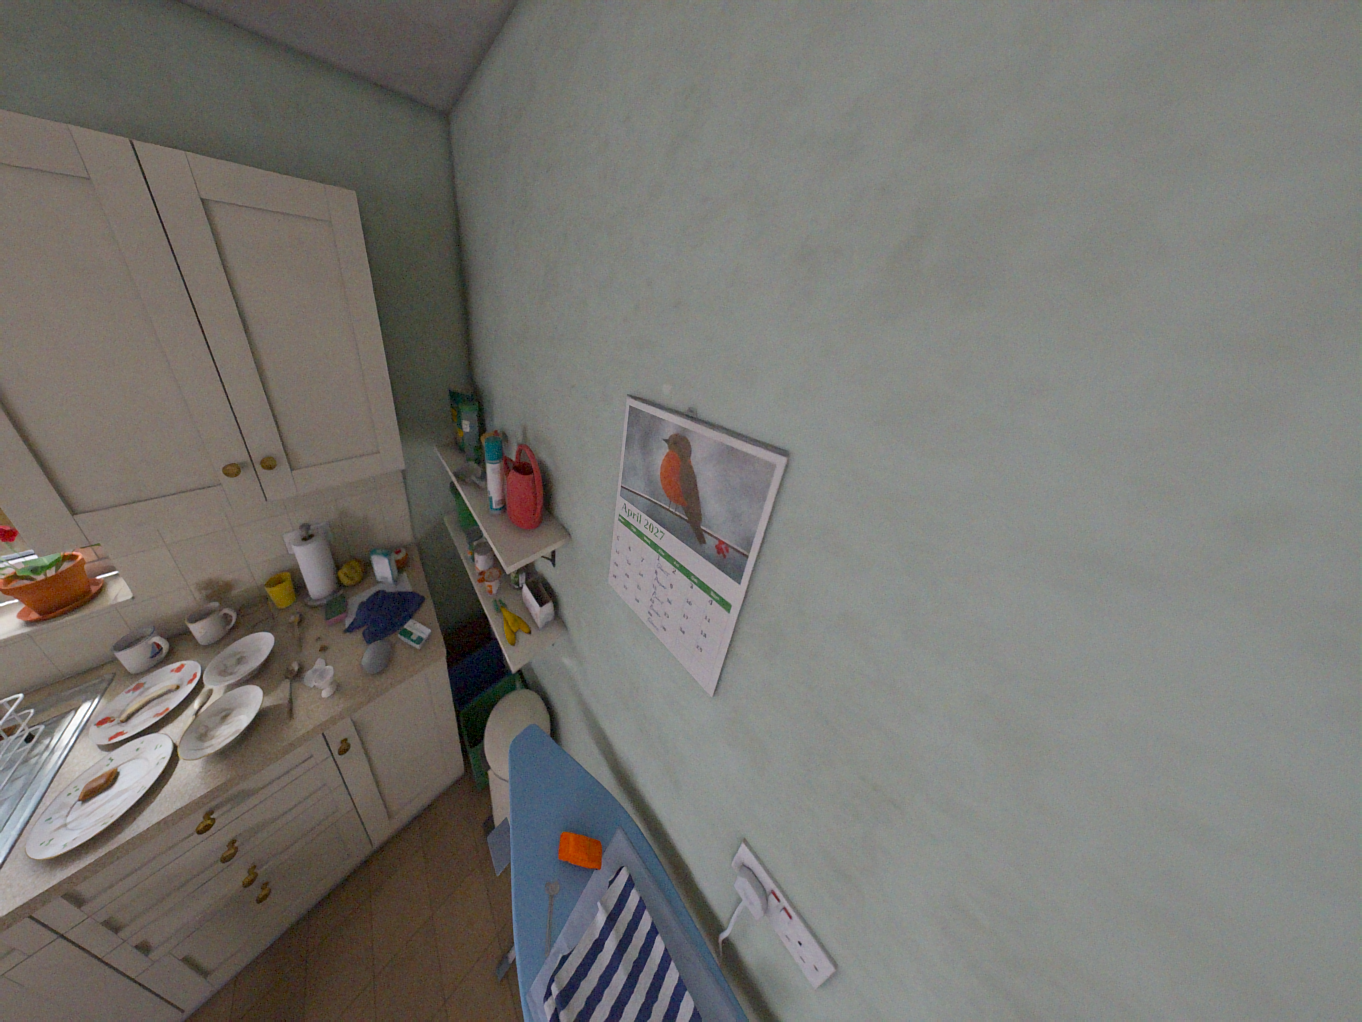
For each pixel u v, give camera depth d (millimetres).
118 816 674
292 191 729
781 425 384
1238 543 187
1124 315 203
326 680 893
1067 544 235
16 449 601
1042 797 266
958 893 323
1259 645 187
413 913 1155
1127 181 195
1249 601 187
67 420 632
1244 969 208
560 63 593
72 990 707
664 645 639
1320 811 181
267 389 807
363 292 868
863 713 365
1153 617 212
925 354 276
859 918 410
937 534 290
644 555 631
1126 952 245
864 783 377
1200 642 201
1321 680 176
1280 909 195
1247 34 164
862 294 303
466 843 1312
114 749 785
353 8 709
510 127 779
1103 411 214
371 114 980
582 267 644
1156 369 197
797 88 316
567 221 658
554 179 670
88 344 622
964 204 246
